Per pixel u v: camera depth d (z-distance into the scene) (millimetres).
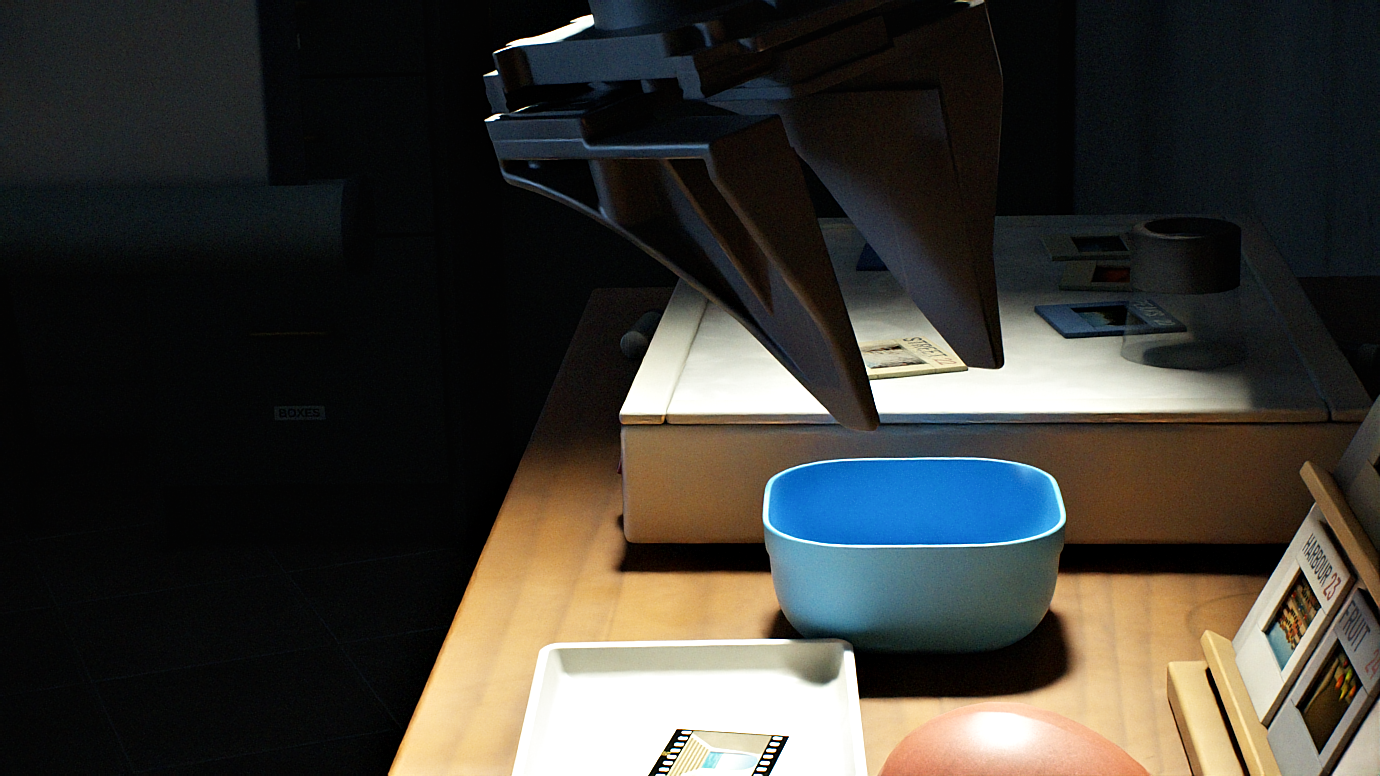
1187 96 2338
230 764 2874
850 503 911
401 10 3384
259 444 3549
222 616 3349
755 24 593
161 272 1897
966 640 829
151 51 1861
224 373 3526
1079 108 3429
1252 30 1958
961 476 907
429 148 3429
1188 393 945
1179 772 751
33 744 2947
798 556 825
